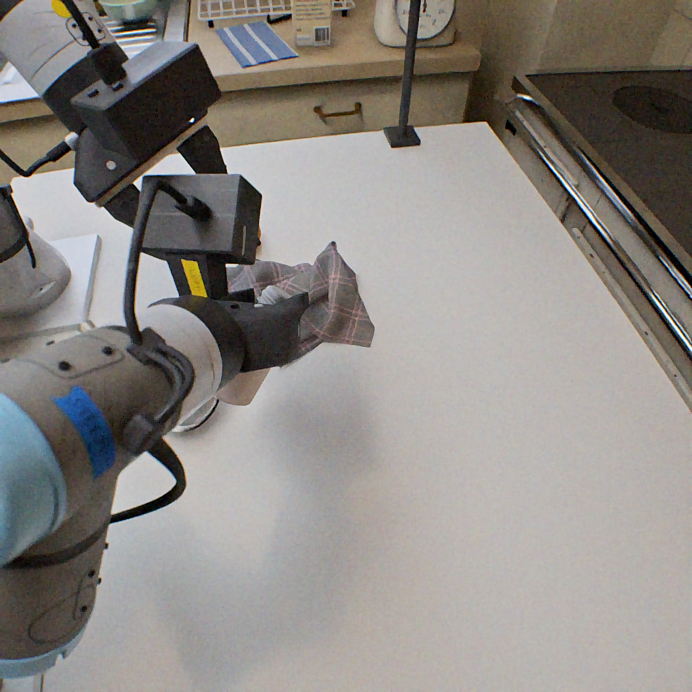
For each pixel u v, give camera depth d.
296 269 0.657
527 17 1.240
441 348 0.601
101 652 0.399
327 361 0.588
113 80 0.231
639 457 0.513
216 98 0.257
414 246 0.713
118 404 0.176
